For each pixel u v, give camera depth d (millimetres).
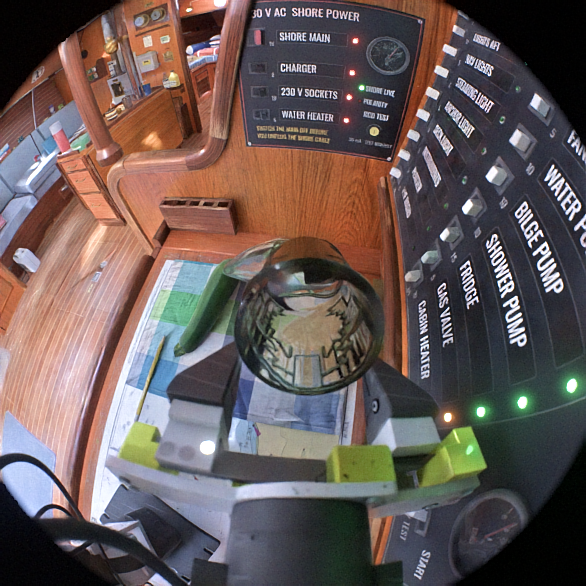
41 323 1370
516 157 101
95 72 1579
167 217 505
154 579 203
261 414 371
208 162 398
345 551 51
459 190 169
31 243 1670
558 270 74
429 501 77
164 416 370
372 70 231
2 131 1231
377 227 477
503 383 100
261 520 62
